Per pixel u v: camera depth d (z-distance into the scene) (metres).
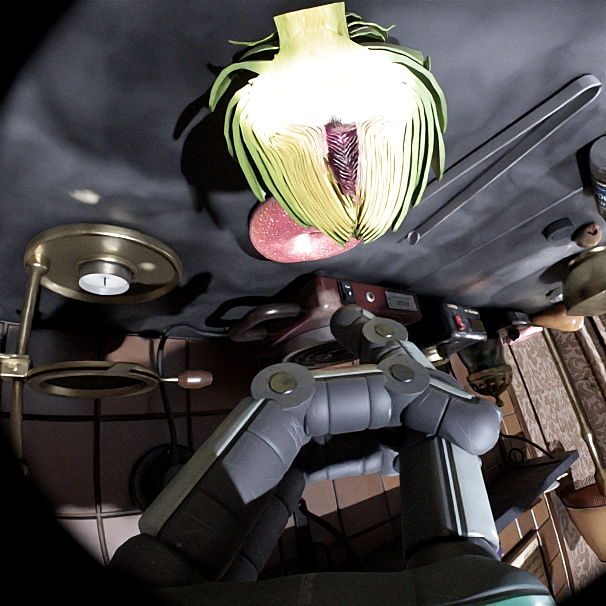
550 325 0.721
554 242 0.422
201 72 0.153
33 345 0.316
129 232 0.231
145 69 0.144
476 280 0.483
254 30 0.142
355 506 0.485
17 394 0.183
